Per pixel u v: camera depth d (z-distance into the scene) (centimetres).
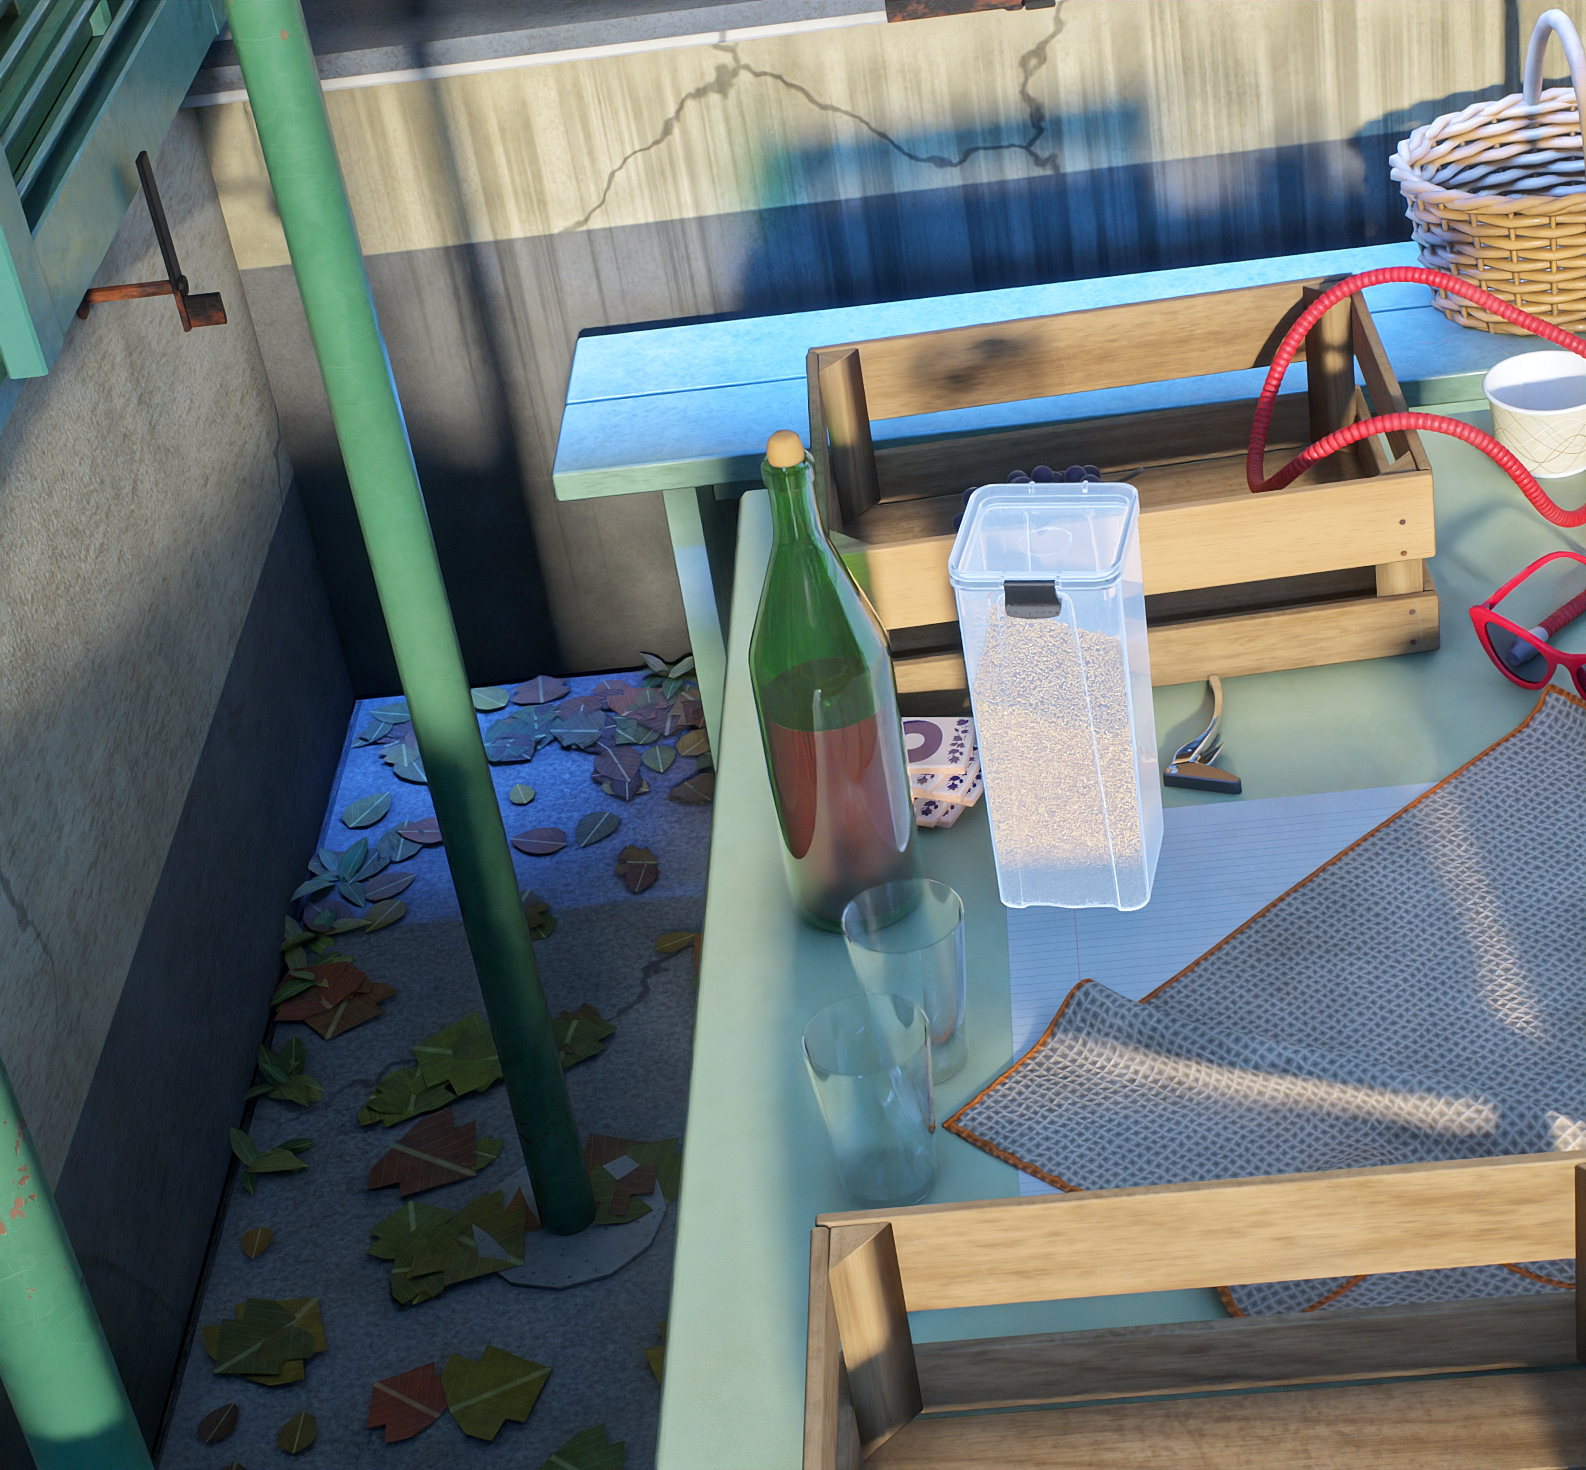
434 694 245.2
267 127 218.6
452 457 341.4
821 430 213.5
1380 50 312.0
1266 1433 150.6
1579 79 285.5
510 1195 283.6
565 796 336.6
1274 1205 146.5
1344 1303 156.4
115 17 270.9
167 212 305.5
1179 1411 152.5
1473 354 297.2
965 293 328.4
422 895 325.1
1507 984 176.2
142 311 294.0
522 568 349.3
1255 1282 149.3
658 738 343.4
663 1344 265.9
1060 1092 173.9
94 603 271.3
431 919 321.4
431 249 327.1
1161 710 204.0
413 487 236.3
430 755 249.0
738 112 317.5
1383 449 218.9
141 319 293.4
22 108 244.4
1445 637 206.5
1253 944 182.3
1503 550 214.3
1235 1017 177.1
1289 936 182.4
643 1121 290.3
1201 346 223.9
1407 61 312.6
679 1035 300.0
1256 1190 146.0
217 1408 267.3
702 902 317.2
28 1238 143.0
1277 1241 147.8
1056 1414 153.5
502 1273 275.3
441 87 316.8
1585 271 293.0
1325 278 221.4
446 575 350.1
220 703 305.9
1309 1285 159.0
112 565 277.3
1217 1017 177.3
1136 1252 148.4
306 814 333.5
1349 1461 148.4
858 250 325.9
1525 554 213.5
